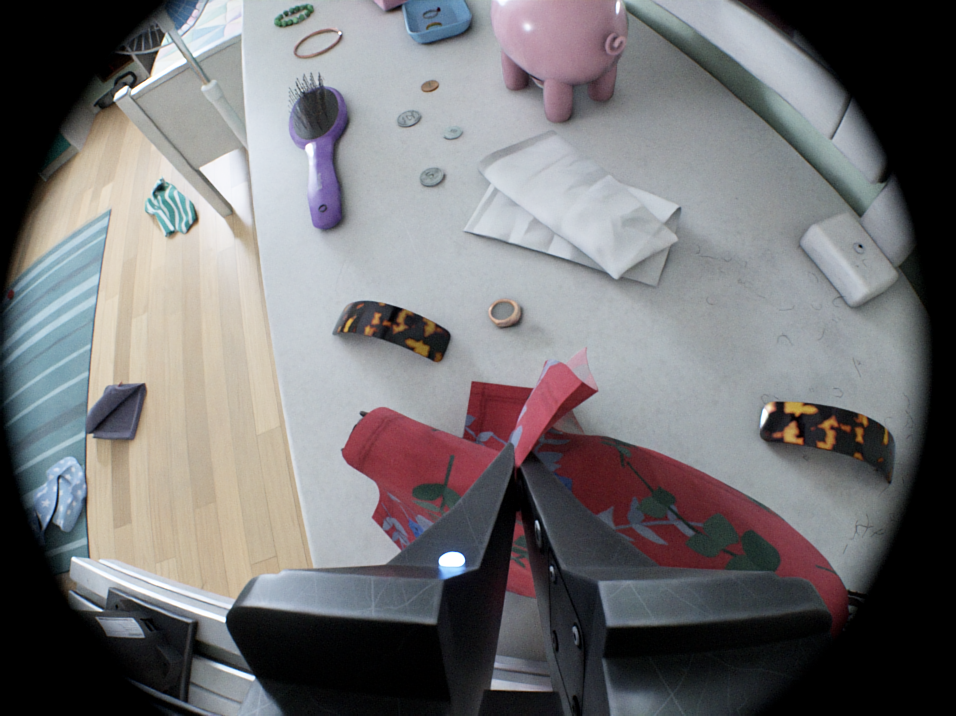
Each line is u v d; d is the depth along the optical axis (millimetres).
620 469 140
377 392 271
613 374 248
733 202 282
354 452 152
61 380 1415
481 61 400
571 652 61
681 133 317
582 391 106
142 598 201
